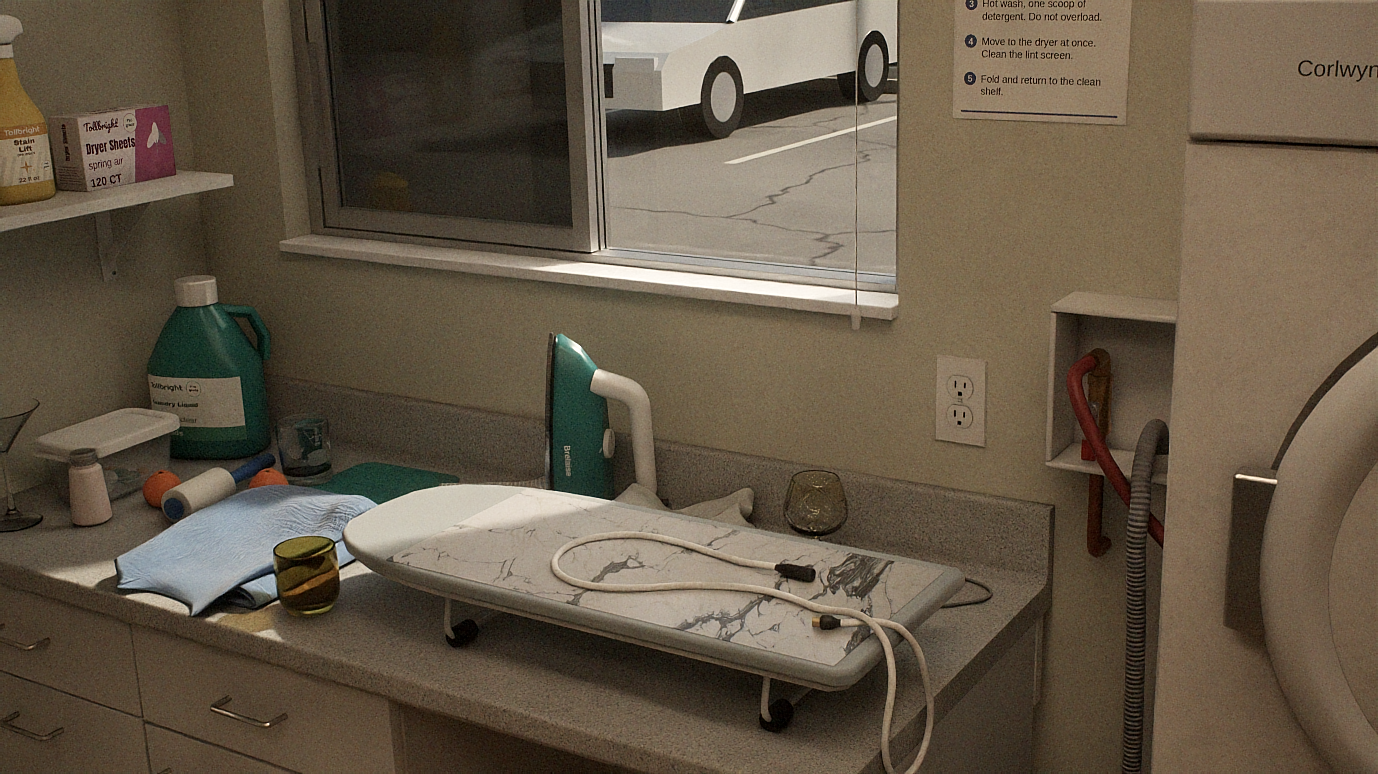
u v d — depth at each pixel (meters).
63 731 2.297
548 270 2.363
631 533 1.960
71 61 2.501
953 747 1.848
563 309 2.389
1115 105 1.878
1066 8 1.880
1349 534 1.107
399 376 2.603
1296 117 1.092
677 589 1.810
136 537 2.310
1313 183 1.101
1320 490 1.104
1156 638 1.946
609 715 1.750
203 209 2.747
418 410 2.569
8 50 2.276
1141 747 1.900
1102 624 2.056
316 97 2.611
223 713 2.032
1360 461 1.088
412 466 2.577
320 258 2.629
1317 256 1.112
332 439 2.691
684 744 1.683
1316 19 1.070
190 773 2.163
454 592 1.856
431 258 2.476
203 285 2.585
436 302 2.519
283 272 2.683
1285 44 1.084
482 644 1.934
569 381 2.237
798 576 1.820
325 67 2.598
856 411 2.168
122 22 2.572
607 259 2.392
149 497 2.409
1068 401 1.967
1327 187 1.097
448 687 1.825
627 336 2.339
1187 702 1.247
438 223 2.554
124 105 2.595
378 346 2.610
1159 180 1.874
